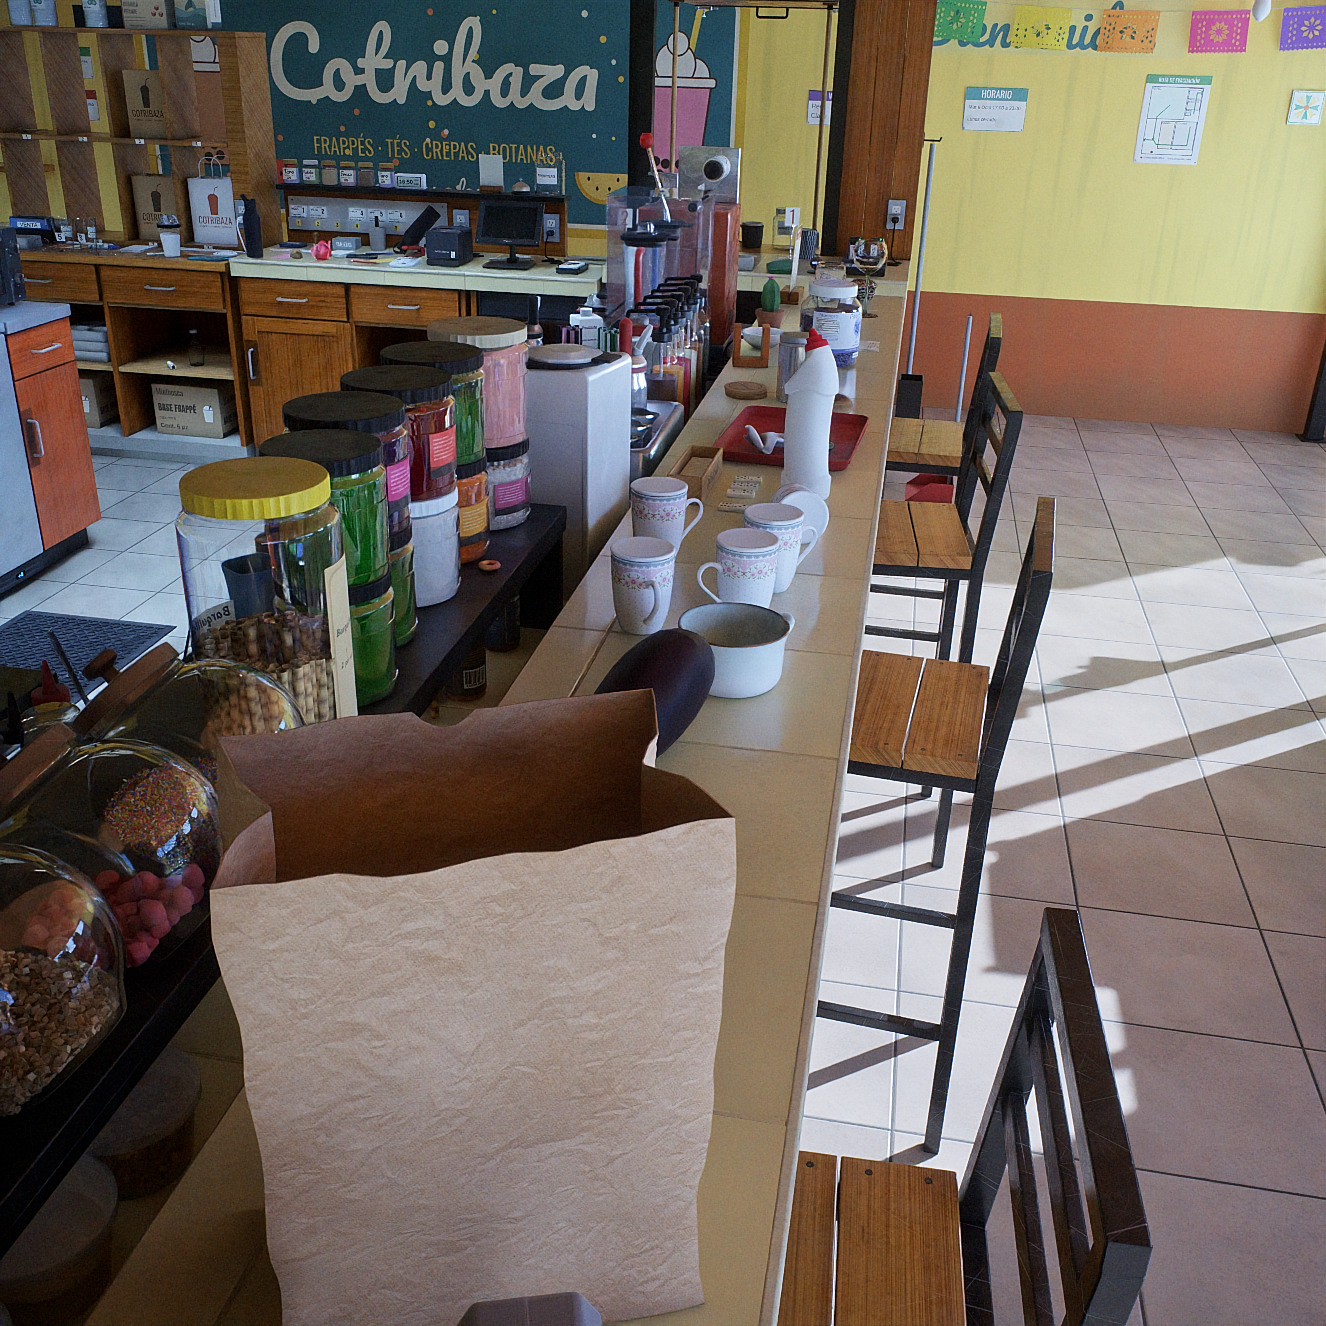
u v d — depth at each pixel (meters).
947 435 3.744
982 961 2.872
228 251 5.802
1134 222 6.697
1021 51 6.478
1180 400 7.007
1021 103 6.570
